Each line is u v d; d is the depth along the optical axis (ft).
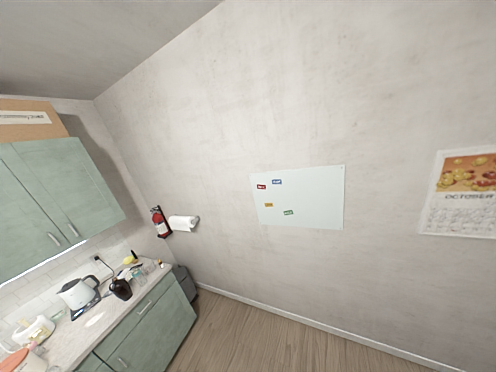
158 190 5.057
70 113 4.075
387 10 1.710
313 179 2.813
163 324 4.310
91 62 2.889
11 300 3.216
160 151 4.212
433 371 3.501
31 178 2.885
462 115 1.809
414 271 2.802
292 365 4.073
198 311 5.941
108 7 1.962
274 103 2.565
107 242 4.686
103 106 4.384
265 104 2.628
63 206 3.238
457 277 2.557
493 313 2.567
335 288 3.744
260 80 2.505
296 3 1.972
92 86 3.727
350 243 3.080
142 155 4.612
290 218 3.380
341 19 1.874
